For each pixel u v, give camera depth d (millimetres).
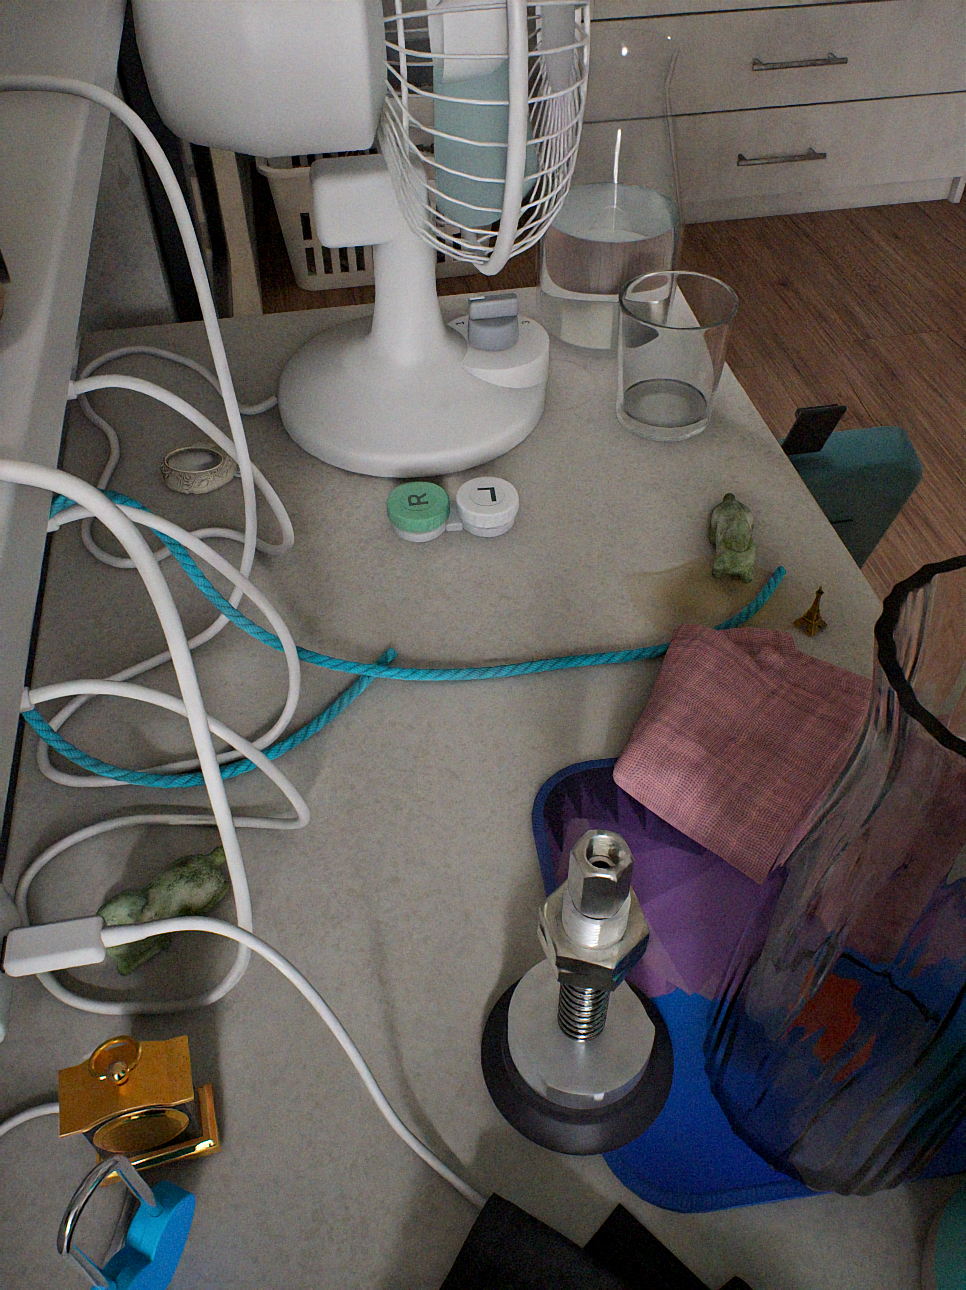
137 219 690
